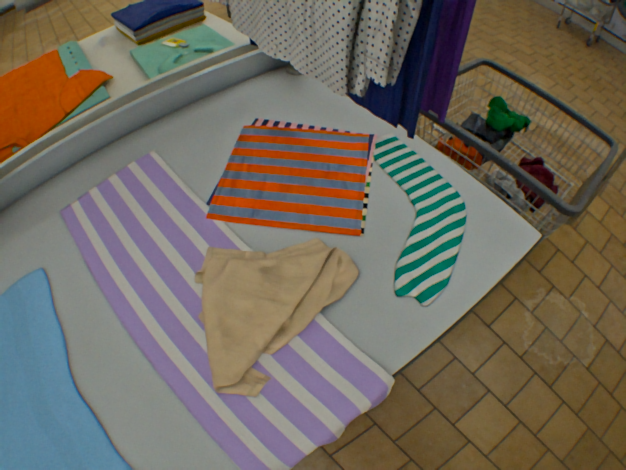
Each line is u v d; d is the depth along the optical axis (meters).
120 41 1.106
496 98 1.378
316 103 0.842
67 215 0.659
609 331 1.380
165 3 1.111
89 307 0.554
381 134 0.781
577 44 3.161
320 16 0.423
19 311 0.535
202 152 0.753
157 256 0.610
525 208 1.176
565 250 1.646
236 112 0.826
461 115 2.214
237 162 0.730
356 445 1.186
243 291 0.559
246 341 0.518
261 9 0.519
